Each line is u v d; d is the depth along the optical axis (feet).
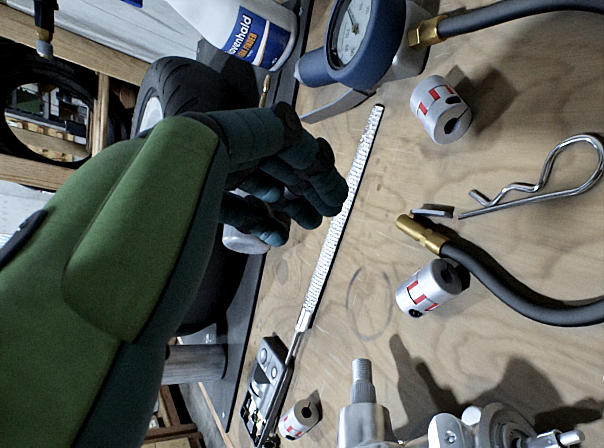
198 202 0.319
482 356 0.908
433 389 1.018
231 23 1.587
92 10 3.622
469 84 0.987
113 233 0.278
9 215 19.634
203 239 0.315
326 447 1.395
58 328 0.244
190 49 3.876
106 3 3.250
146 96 2.385
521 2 0.838
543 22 0.850
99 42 5.138
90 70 6.950
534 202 0.822
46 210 0.327
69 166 7.737
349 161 1.383
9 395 0.222
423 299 0.945
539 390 0.801
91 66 5.222
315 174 0.523
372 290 1.240
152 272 0.274
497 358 0.877
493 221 0.905
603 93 0.747
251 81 2.112
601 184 0.736
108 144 7.871
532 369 0.814
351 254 1.342
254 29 1.618
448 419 0.736
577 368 0.748
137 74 5.463
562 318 0.737
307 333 1.549
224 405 2.174
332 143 1.480
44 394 0.227
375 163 1.265
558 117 0.807
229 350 2.171
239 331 2.072
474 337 0.927
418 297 0.950
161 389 13.787
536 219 0.826
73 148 9.537
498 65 0.926
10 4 4.640
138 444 0.269
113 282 0.262
